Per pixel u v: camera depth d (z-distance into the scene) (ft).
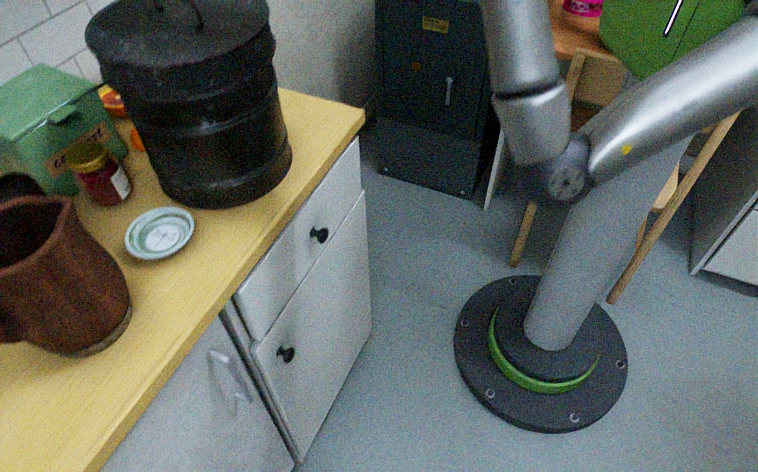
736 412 4.789
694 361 5.139
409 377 5.028
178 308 2.107
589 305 4.125
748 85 1.622
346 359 4.492
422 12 4.969
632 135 1.719
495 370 4.911
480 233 6.268
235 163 2.310
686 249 6.110
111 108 2.846
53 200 1.710
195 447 2.562
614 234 3.372
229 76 1.987
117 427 1.791
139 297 2.142
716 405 4.835
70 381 1.893
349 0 6.027
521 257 6.023
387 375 5.042
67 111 2.267
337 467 4.468
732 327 5.399
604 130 1.780
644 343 5.274
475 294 5.490
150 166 2.688
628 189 3.056
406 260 5.990
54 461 1.703
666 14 2.172
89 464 1.710
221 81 1.978
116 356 1.962
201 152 2.207
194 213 2.463
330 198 2.978
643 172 2.933
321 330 3.593
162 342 2.003
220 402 2.665
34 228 1.813
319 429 4.688
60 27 2.835
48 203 1.713
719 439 4.623
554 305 4.193
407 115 6.009
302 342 3.309
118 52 1.902
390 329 5.384
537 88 1.669
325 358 3.895
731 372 5.058
